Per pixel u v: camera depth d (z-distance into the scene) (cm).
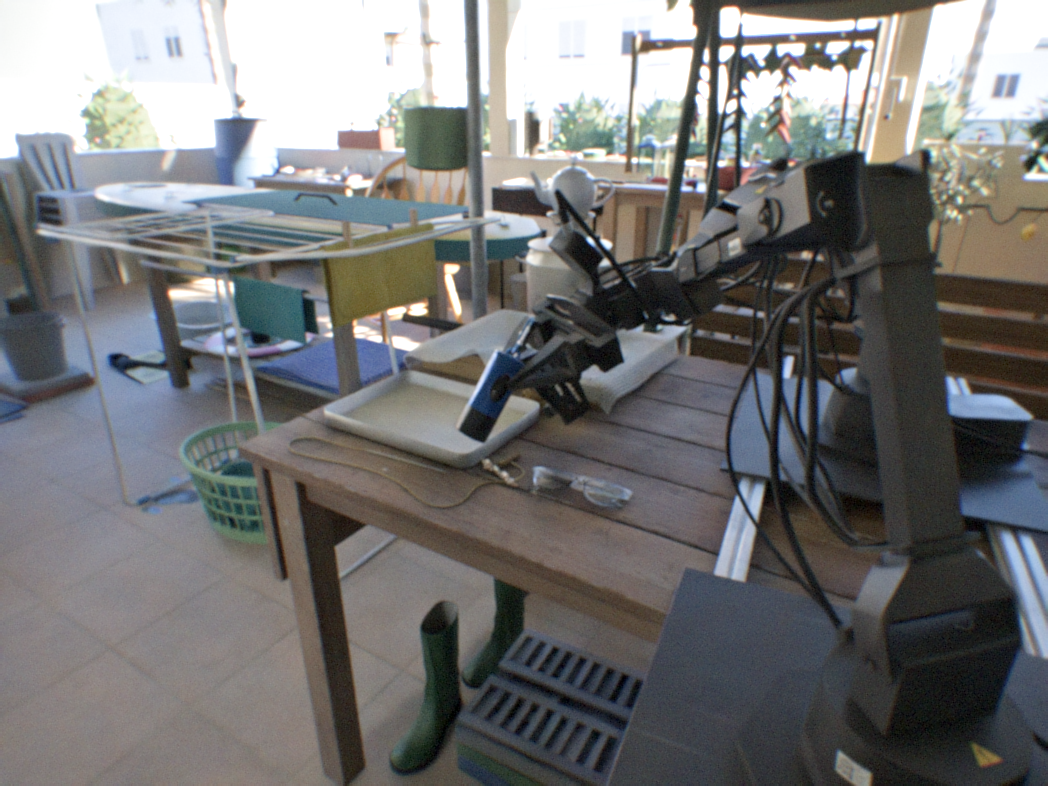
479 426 71.8
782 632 62.0
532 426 110.1
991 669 42.3
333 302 141.5
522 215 449.6
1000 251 317.2
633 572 75.7
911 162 43.6
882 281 41.9
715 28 164.5
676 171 163.6
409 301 161.6
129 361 342.1
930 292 42.7
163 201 278.5
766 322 59.2
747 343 168.9
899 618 40.7
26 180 440.8
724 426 110.1
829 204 43.6
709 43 167.1
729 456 53.8
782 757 49.1
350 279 145.1
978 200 306.8
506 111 429.7
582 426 110.1
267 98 1364.7
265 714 148.4
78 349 370.5
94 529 213.2
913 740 42.0
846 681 46.3
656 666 58.2
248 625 173.8
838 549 79.6
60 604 181.2
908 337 42.2
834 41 308.4
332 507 104.1
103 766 136.9
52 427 280.8
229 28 524.0
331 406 111.7
